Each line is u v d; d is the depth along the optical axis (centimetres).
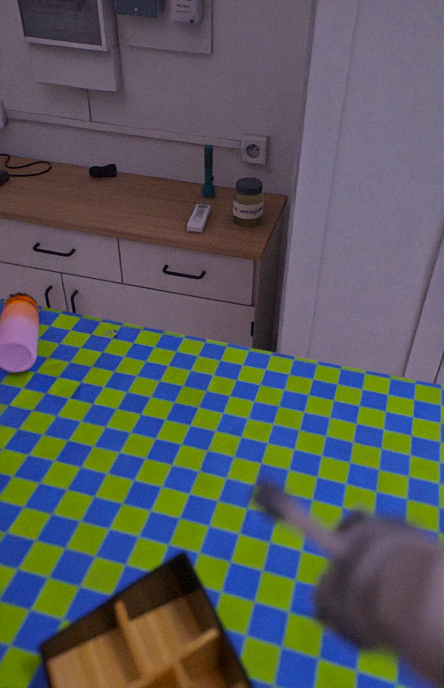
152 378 111.1
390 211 121.3
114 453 97.4
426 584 25.0
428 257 125.0
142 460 96.4
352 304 136.2
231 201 185.1
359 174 118.5
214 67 174.1
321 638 75.8
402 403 107.4
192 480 93.5
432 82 106.1
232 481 93.5
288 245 133.0
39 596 79.3
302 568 82.8
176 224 173.5
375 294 133.2
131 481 93.2
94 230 172.2
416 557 27.4
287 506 33.7
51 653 71.3
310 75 109.6
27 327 111.4
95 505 89.9
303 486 93.1
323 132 114.8
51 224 175.0
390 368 144.1
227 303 176.7
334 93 110.3
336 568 34.8
